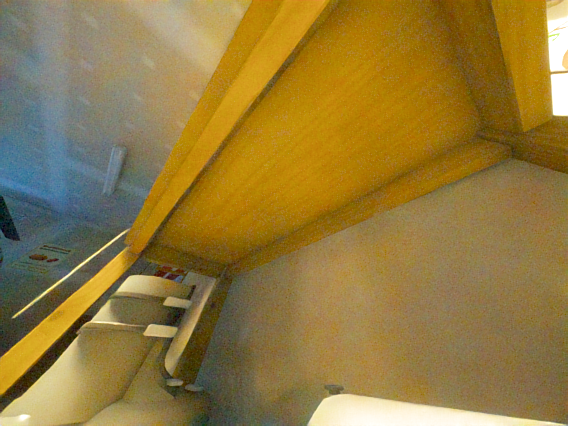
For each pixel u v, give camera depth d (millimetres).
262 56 228
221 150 397
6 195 2863
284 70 288
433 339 289
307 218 608
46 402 235
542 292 244
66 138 2067
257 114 353
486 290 283
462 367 251
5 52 1482
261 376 470
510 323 246
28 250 2672
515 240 297
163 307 375
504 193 351
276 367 456
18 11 1300
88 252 3094
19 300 2350
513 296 260
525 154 303
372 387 303
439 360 270
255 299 723
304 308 516
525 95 253
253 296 748
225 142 355
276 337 520
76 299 524
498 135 325
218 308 762
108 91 1683
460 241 351
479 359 245
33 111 1843
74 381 257
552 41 383
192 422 303
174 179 393
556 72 437
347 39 267
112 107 1792
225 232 691
